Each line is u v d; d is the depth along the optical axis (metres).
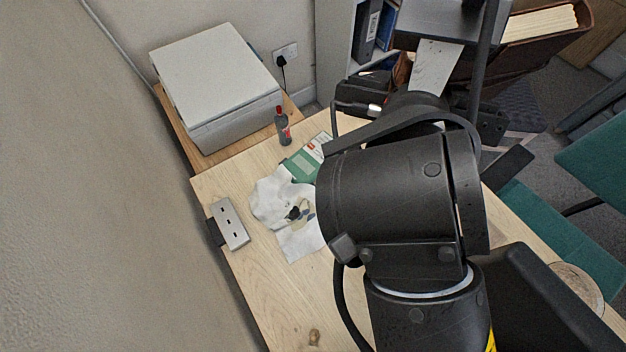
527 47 0.233
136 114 0.691
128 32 0.943
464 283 0.115
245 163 0.768
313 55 1.526
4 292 0.164
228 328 0.476
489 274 0.170
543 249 0.651
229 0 1.048
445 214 0.098
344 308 0.155
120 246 0.305
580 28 0.220
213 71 0.903
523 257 0.148
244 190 0.730
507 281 0.158
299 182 0.702
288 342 0.567
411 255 0.107
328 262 0.641
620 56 1.809
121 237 0.317
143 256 0.340
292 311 0.594
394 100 0.190
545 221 0.930
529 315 0.157
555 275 0.144
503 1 0.155
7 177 0.213
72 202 0.269
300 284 0.619
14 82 0.288
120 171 0.414
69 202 0.265
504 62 0.256
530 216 0.938
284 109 0.979
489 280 0.173
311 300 0.604
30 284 0.183
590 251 0.883
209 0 1.008
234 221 0.667
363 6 1.141
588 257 0.873
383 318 0.119
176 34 1.035
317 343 0.566
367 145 0.164
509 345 0.192
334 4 1.121
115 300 0.250
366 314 0.590
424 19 0.167
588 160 0.807
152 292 0.315
